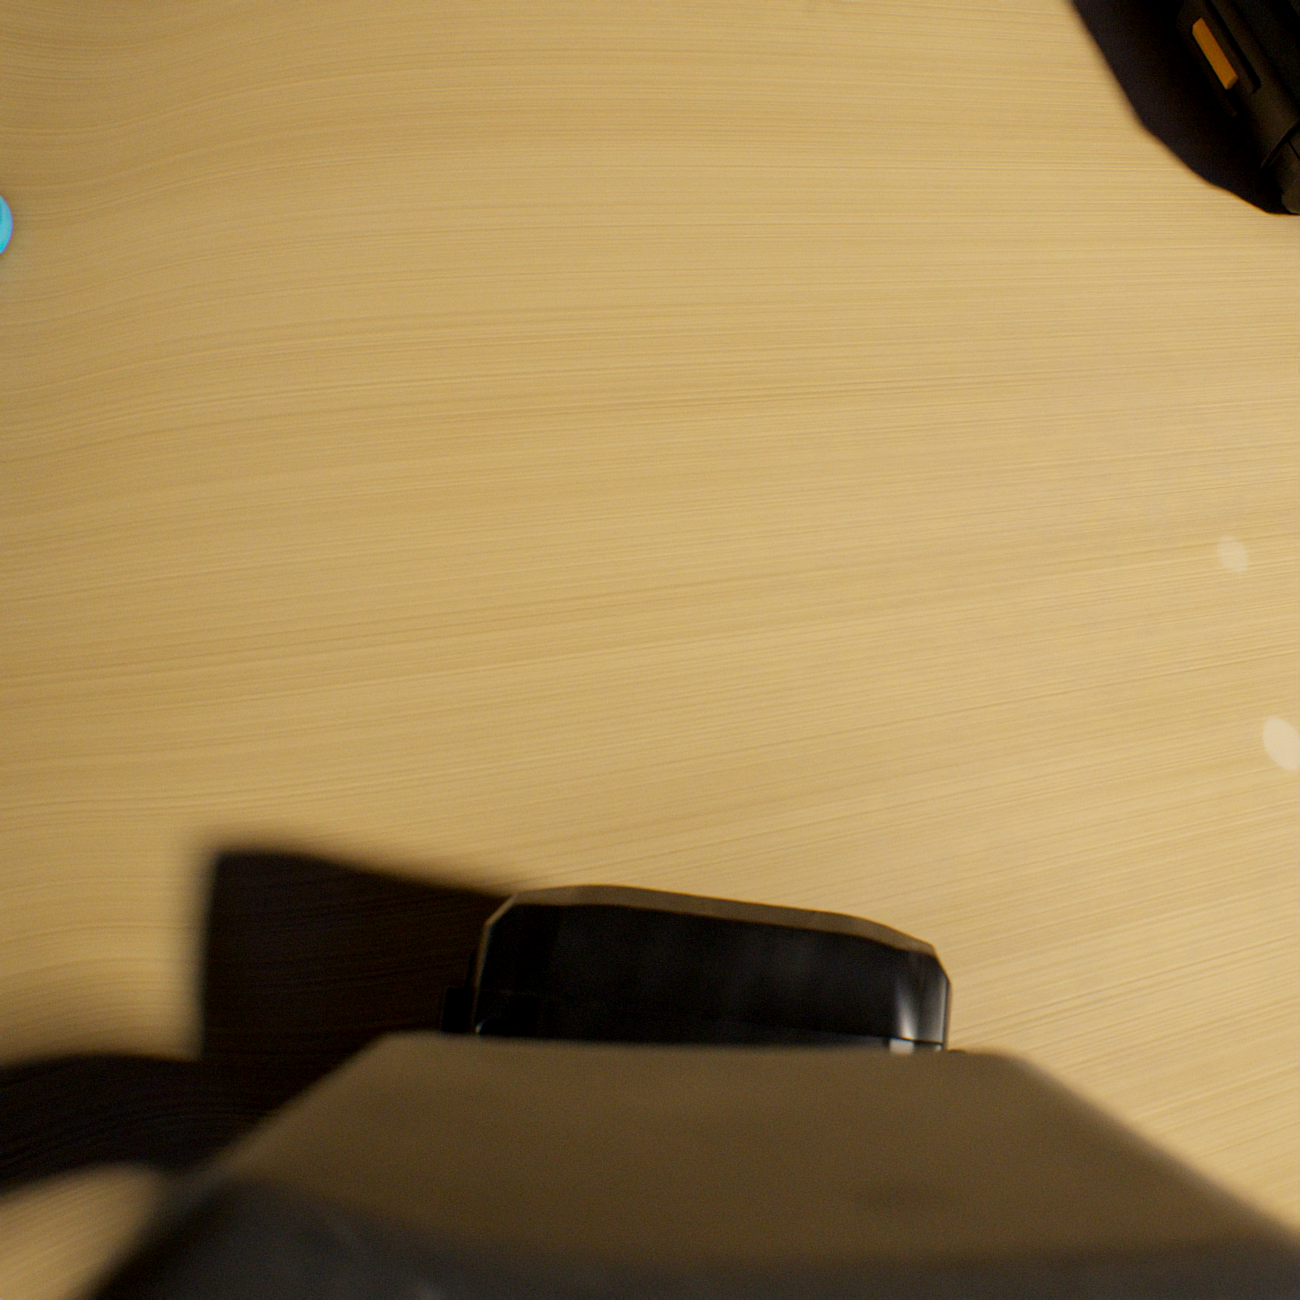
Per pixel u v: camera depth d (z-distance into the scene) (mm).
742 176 236
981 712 209
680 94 238
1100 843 206
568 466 202
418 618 184
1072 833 205
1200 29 274
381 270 204
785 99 246
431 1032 163
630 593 197
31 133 187
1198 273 265
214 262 194
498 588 190
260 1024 153
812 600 207
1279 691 230
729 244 229
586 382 209
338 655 178
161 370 183
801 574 208
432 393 199
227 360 189
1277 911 212
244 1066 149
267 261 197
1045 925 198
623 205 225
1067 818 206
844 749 198
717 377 217
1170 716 220
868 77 256
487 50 228
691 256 225
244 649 173
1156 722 219
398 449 193
